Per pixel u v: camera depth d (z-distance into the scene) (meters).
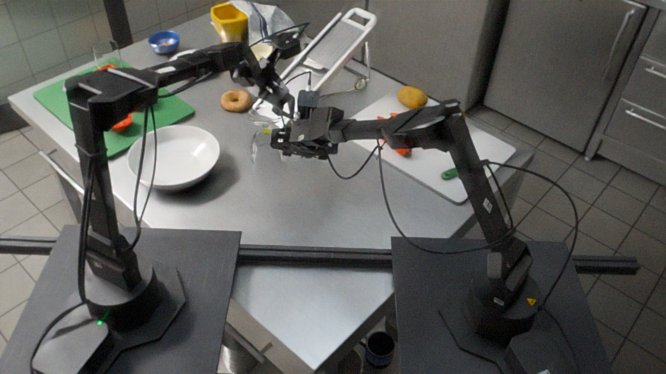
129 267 0.912
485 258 1.140
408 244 1.160
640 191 2.682
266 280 1.124
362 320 1.065
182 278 1.075
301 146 1.111
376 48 3.214
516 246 0.936
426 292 1.073
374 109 1.540
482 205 0.885
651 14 2.265
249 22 1.726
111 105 0.756
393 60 3.171
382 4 3.015
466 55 2.812
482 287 0.986
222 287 1.064
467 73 2.865
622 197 2.646
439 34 2.859
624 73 2.468
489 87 2.997
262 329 1.060
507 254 0.916
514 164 1.414
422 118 0.882
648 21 2.287
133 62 1.693
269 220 1.243
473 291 0.979
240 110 1.519
